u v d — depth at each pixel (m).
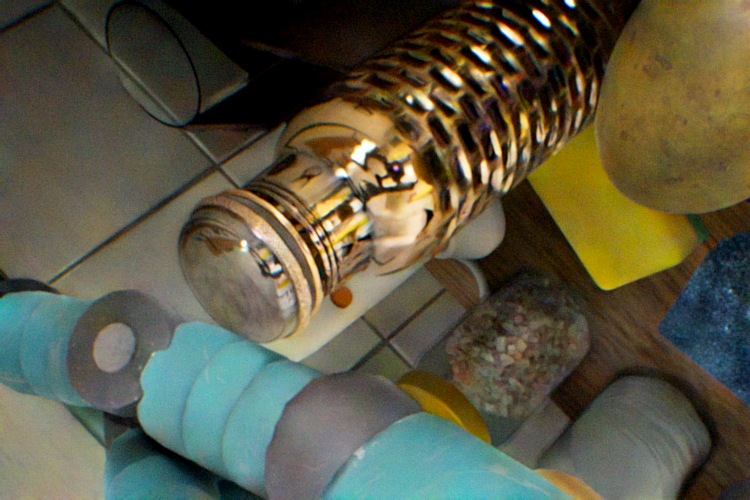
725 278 0.539
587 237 0.575
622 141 0.343
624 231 0.556
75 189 0.653
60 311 0.157
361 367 0.692
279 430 0.139
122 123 0.678
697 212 0.361
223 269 0.360
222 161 0.700
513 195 0.636
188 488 0.153
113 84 0.684
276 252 0.356
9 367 0.159
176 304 0.656
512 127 0.407
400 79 0.388
